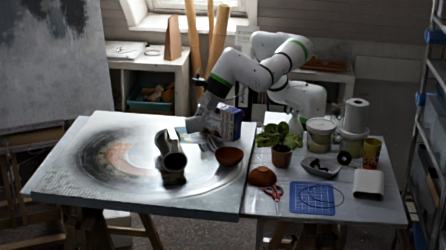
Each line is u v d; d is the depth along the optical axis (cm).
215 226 351.4
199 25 407.5
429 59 253.3
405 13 358.0
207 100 232.4
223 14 368.9
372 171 247.0
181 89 380.1
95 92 329.0
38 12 314.7
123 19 397.5
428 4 345.6
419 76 400.8
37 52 315.1
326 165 253.6
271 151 253.6
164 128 250.2
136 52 385.7
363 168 256.6
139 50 389.7
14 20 309.4
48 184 227.2
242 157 242.8
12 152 302.8
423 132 256.6
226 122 264.1
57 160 245.2
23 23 311.5
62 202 222.0
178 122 283.6
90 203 220.5
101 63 330.1
